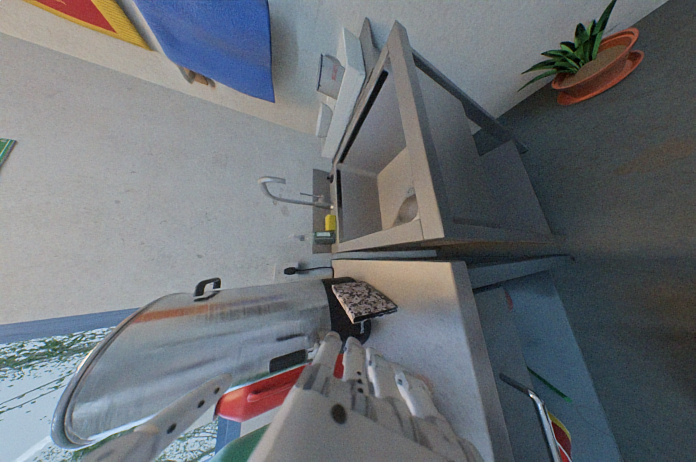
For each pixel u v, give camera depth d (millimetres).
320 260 633
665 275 382
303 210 654
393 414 55
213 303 248
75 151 406
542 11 400
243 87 485
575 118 514
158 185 464
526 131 622
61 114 412
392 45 275
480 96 614
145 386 169
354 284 319
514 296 520
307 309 276
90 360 162
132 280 395
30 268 335
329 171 769
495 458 123
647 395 396
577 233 502
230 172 563
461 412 145
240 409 322
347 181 654
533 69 475
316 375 66
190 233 470
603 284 457
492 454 123
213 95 572
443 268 167
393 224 606
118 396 160
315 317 271
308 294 306
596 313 466
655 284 392
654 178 398
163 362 180
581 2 388
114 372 164
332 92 444
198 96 574
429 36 438
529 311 487
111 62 468
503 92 602
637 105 421
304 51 460
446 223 177
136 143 465
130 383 165
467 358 142
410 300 212
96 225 391
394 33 270
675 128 377
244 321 233
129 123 470
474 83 565
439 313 170
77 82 441
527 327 489
